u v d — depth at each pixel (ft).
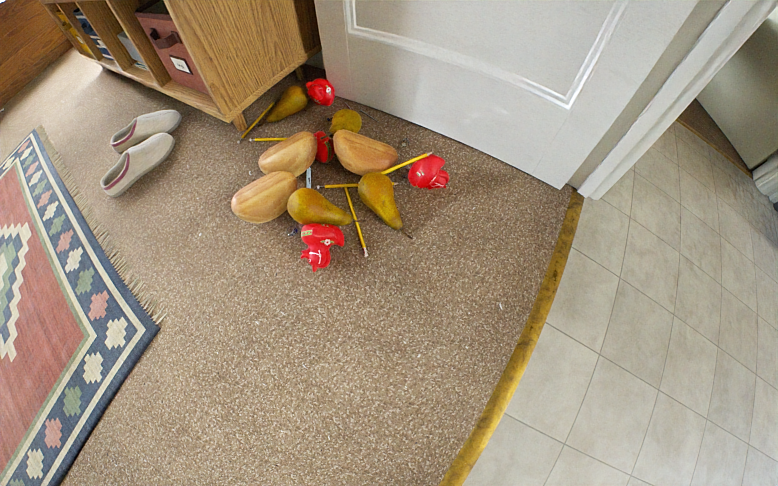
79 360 1.597
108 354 1.638
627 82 1.228
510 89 1.735
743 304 1.737
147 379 1.605
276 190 1.929
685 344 1.644
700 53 0.899
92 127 2.770
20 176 2.489
